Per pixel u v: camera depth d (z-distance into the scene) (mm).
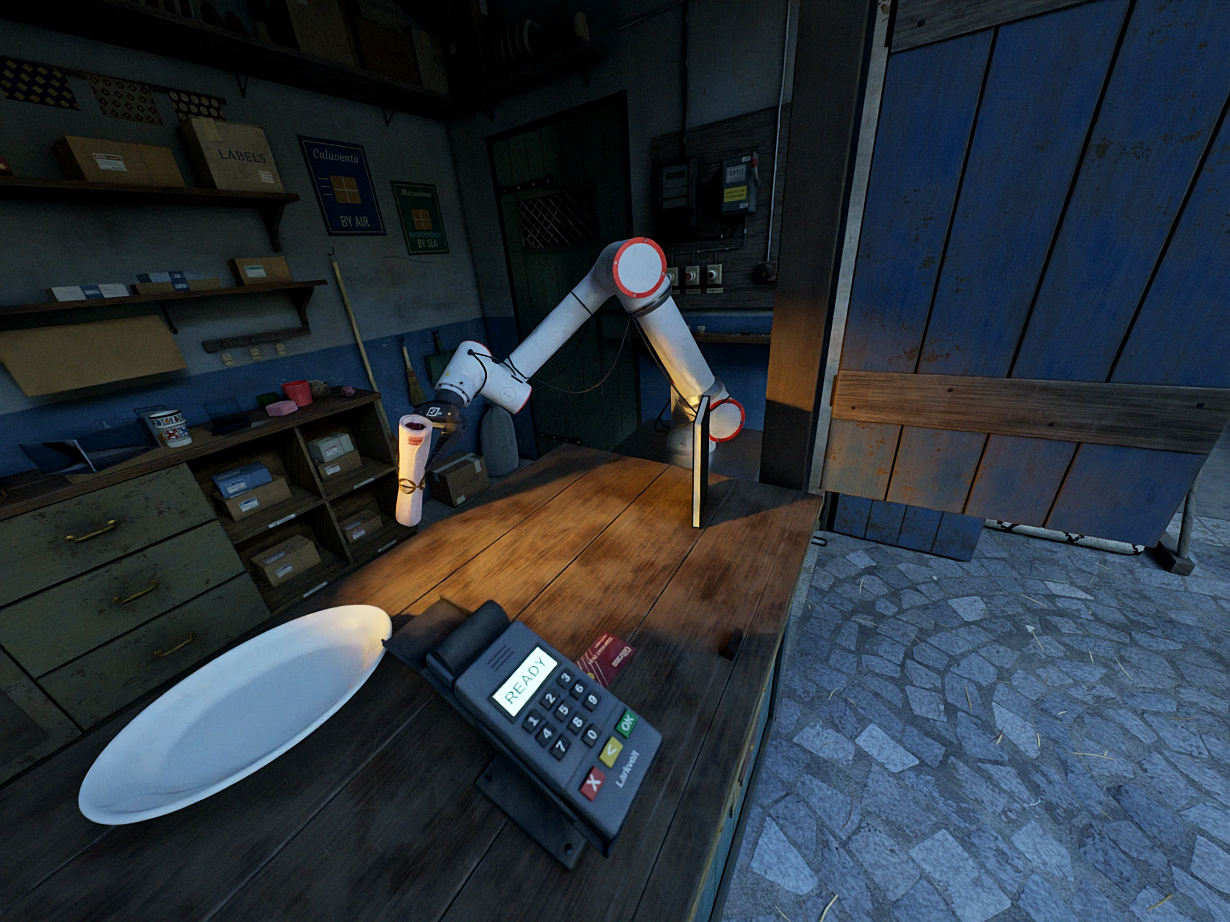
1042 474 655
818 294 717
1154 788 1048
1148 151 487
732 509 828
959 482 717
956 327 638
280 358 1905
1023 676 1333
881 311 677
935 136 569
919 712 1260
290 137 1802
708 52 1580
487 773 425
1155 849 946
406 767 442
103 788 419
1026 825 1003
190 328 1642
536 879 353
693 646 548
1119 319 550
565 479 1001
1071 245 546
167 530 1415
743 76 1550
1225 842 948
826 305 717
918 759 1150
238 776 410
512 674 381
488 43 1918
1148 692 1256
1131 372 564
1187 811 1000
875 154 607
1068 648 1408
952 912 887
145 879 374
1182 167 479
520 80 1921
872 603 1651
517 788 411
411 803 411
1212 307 508
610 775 332
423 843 382
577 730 350
